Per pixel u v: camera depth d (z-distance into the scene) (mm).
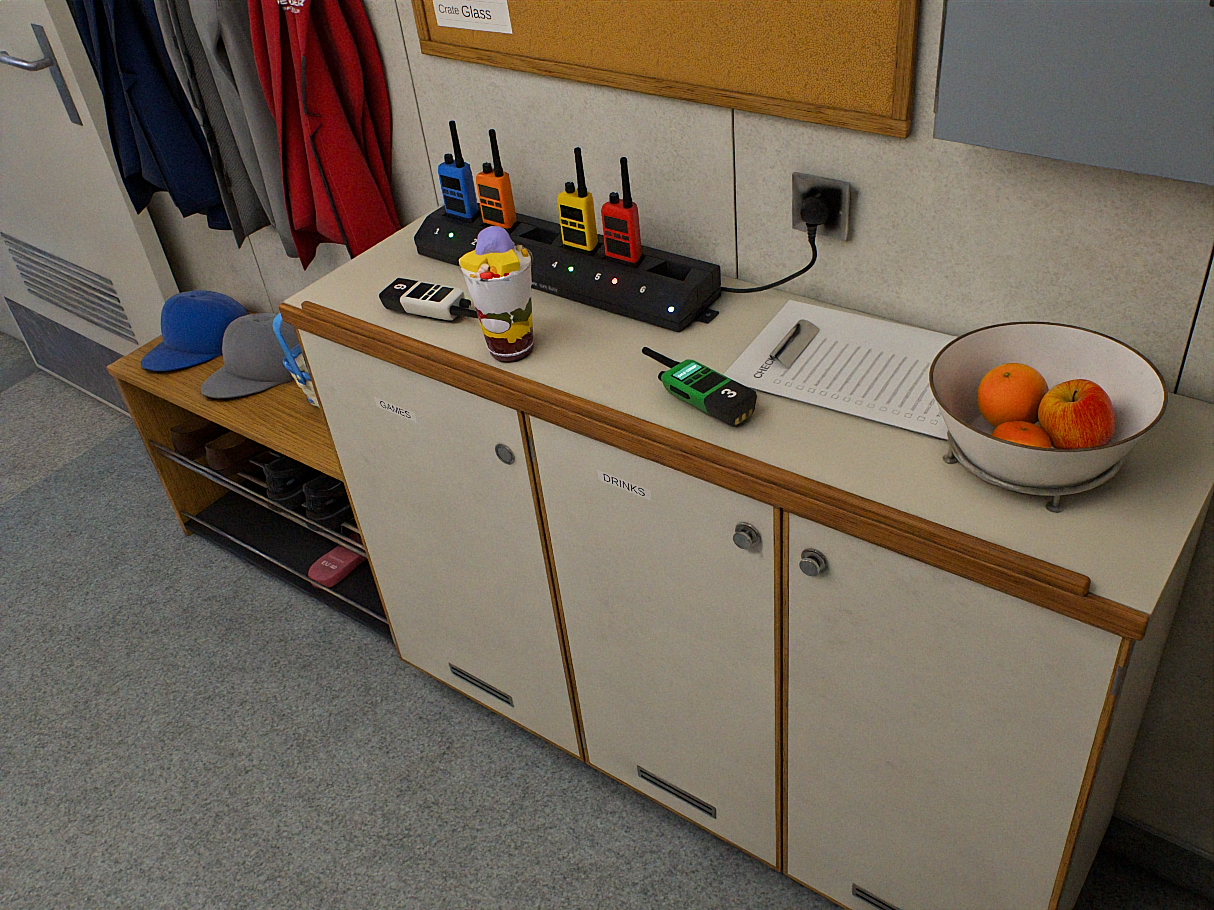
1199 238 1218
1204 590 1463
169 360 2351
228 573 2581
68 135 2381
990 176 1319
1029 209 1313
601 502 1504
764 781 1654
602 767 1943
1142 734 1666
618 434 1383
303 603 2482
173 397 2280
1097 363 1272
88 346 2992
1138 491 1208
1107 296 1317
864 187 1427
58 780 2167
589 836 1963
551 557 1656
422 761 2121
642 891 1874
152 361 2353
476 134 1790
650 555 1505
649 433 1347
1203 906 1769
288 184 1919
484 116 1757
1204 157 1084
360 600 2412
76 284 2809
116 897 1958
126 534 2725
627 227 1550
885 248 1458
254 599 2506
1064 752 1247
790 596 1378
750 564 1390
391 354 1587
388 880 1933
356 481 1890
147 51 2063
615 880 1894
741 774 1682
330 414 1813
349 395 1743
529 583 1738
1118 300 1311
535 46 1604
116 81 2111
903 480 1256
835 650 1385
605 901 1866
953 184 1352
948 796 1414
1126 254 1275
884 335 1477
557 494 1555
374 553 2004
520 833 1981
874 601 1293
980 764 1343
